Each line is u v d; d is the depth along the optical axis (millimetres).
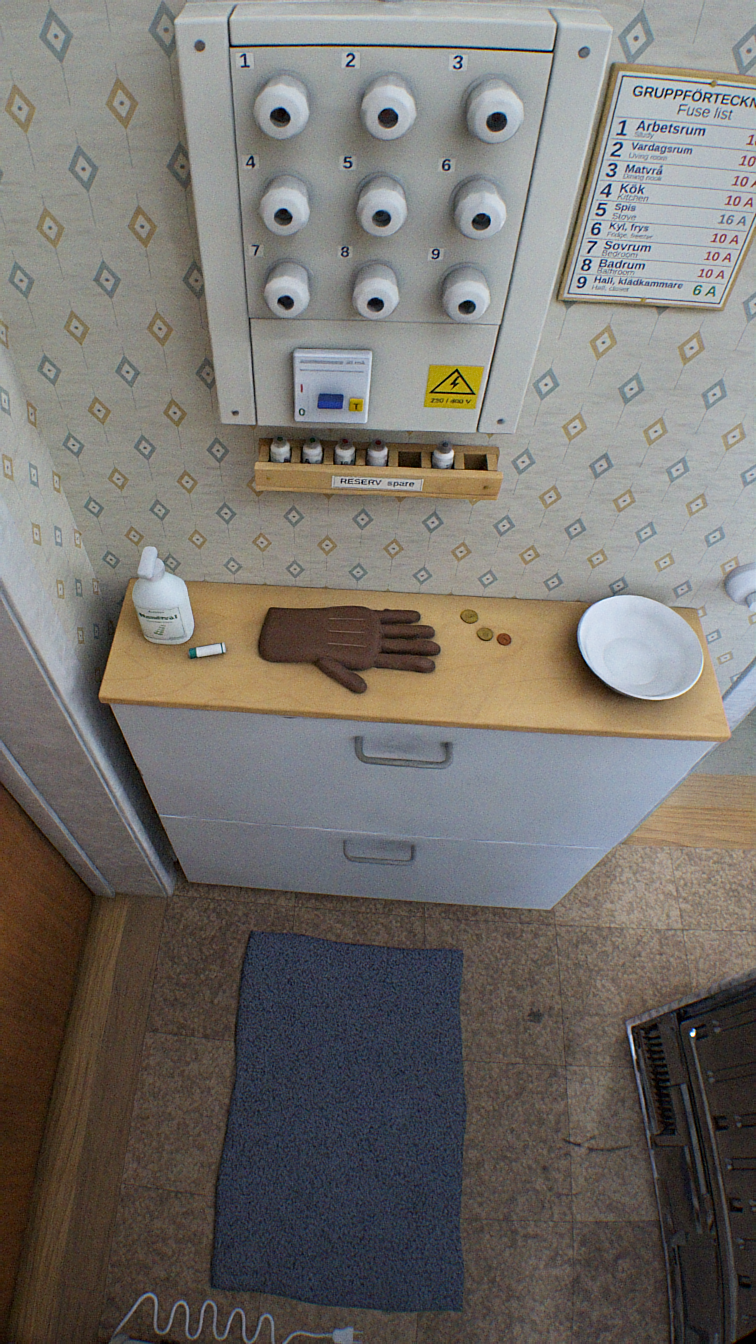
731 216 605
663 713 943
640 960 1633
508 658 1003
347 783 1148
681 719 937
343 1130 1459
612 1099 1465
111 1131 1474
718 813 1826
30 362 818
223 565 1071
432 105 520
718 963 1615
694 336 710
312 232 608
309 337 688
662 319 700
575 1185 1373
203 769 1159
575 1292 1251
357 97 521
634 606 1004
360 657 992
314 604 1069
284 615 1037
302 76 513
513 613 1047
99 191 658
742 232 615
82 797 1279
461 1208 1363
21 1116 1344
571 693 967
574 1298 1244
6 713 1045
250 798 1236
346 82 514
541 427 821
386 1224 1350
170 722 1041
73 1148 1451
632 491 882
